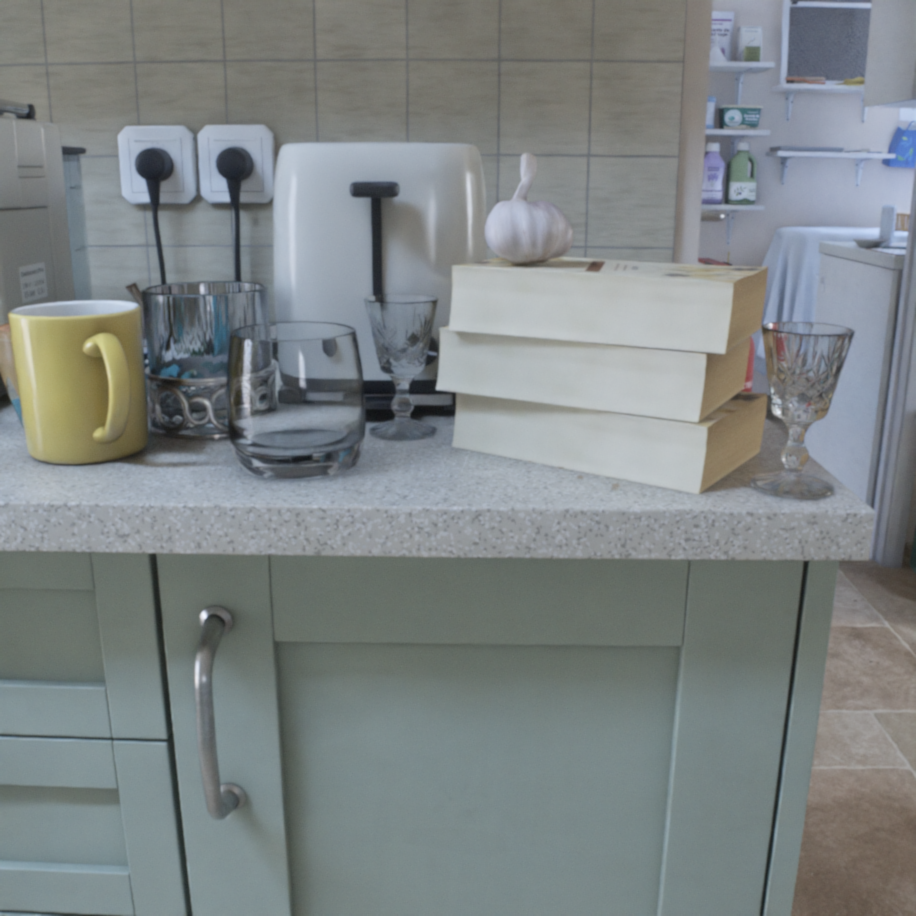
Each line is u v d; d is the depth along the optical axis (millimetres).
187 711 619
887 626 2432
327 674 618
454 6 1023
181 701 617
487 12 1024
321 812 647
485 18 1026
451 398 729
